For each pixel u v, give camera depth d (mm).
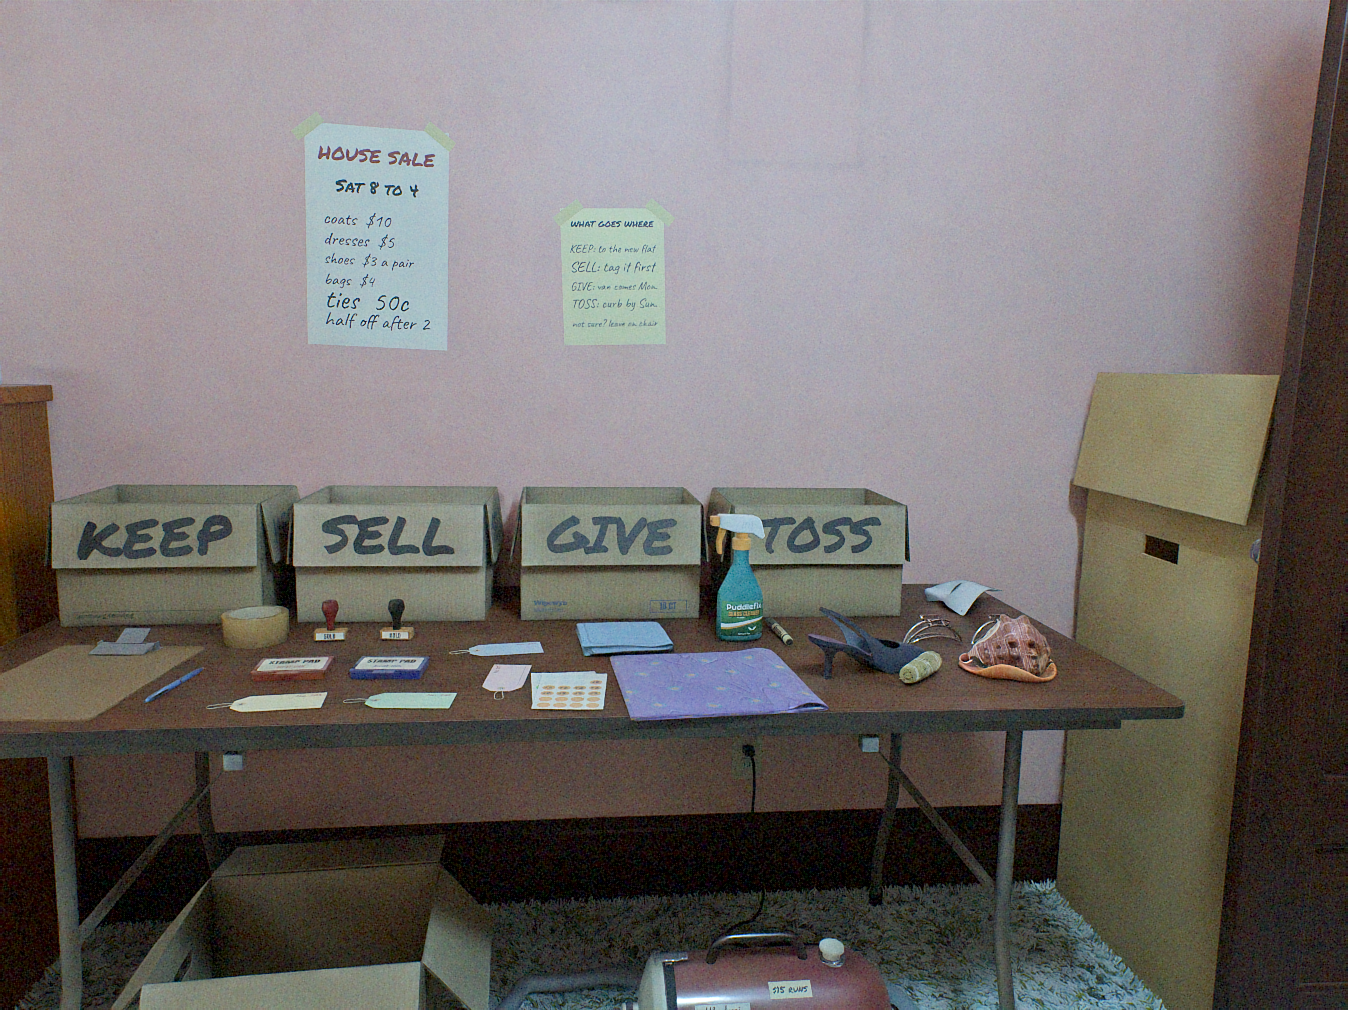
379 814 2096
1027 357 2100
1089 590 2092
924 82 1986
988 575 2168
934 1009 1832
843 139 1986
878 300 2045
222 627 1576
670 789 2162
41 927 1872
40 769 1858
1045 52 2004
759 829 2181
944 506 2131
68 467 1917
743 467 2068
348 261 1913
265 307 1911
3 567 1731
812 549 1786
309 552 1683
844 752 2195
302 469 1967
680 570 1779
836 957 1600
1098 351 2116
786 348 2038
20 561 1784
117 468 1927
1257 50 2053
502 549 2037
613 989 1863
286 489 1857
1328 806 1494
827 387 2061
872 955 1987
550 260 1957
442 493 1951
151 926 2045
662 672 1467
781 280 2015
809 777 2195
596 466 2032
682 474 2055
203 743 1311
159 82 1831
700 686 1407
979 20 1980
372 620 1730
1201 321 2131
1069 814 2177
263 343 1921
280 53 1846
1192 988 1765
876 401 2078
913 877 2242
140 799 2033
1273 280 2135
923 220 2029
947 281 2055
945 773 2231
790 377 2049
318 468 1970
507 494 2020
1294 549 1422
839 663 1543
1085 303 2096
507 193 1929
